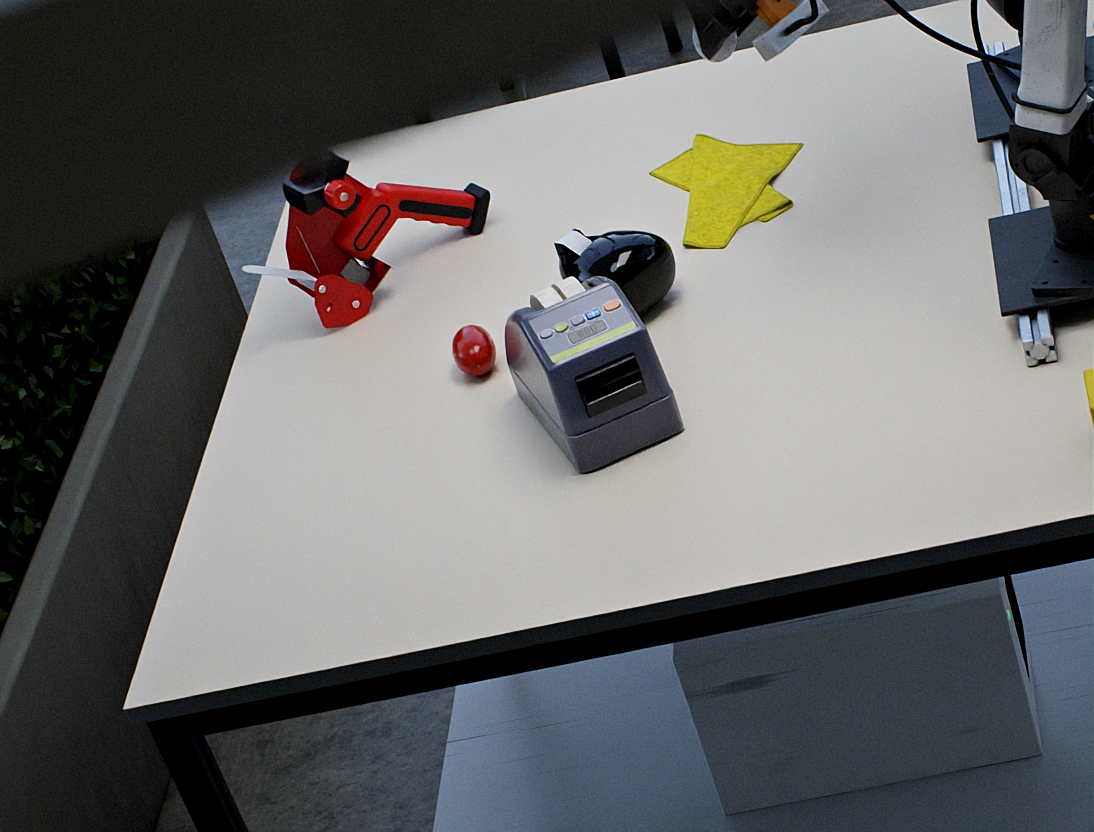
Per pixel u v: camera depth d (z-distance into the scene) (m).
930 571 2.511
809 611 2.528
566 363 2.679
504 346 2.993
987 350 2.731
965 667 3.110
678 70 3.485
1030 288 2.737
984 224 2.947
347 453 2.886
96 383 4.245
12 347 4.000
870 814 3.166
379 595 2.641
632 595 2.532
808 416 2.714
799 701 3.139
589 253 2.936
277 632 2.632
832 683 3.124
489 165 3.392
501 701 3.536
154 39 0.244
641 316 2.970
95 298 4.362
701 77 3.449
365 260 3.164
